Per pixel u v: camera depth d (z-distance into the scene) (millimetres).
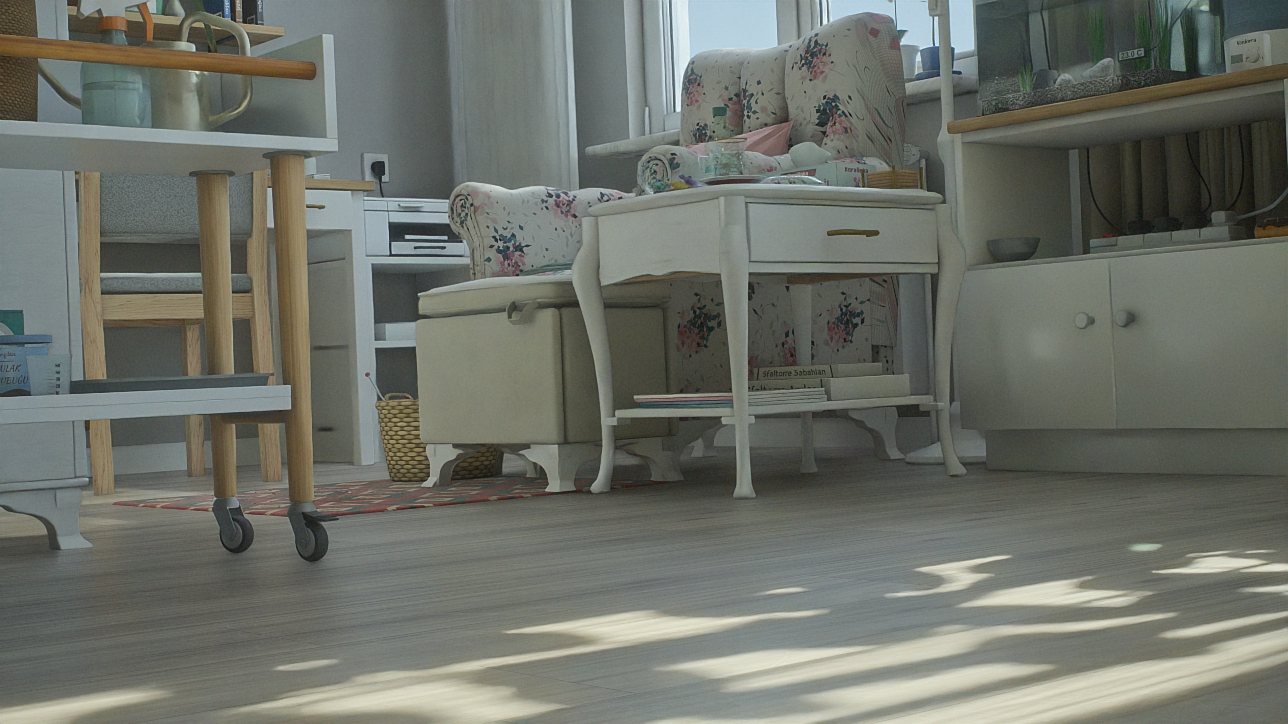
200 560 2289
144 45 2214
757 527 2414
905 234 3208
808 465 3561
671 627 1513
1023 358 3260
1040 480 3080
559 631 1518
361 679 1317
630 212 3150
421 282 5410
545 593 1786
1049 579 1726
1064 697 1133
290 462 2213
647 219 3115
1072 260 3197
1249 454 2993
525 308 3274
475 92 5458
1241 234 3157
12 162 2199
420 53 5500
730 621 1533
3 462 2488
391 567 2100
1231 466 3020
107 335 4831
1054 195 3559
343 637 1538
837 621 1506
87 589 2007
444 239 5063
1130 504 2526
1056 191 3564
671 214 3065
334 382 5012
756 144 3986
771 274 3443
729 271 2919
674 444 3445
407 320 5407
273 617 1692
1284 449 2944
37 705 1267
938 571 1829
